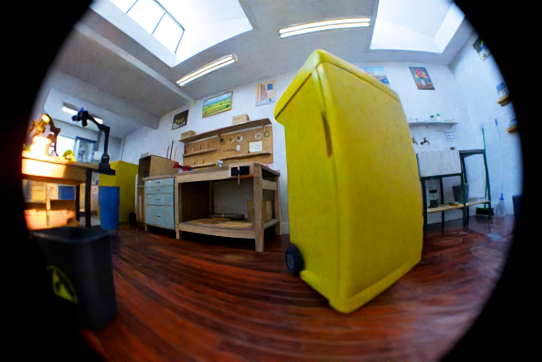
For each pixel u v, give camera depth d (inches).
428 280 20.75
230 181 99.22
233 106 105.90
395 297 19.91
